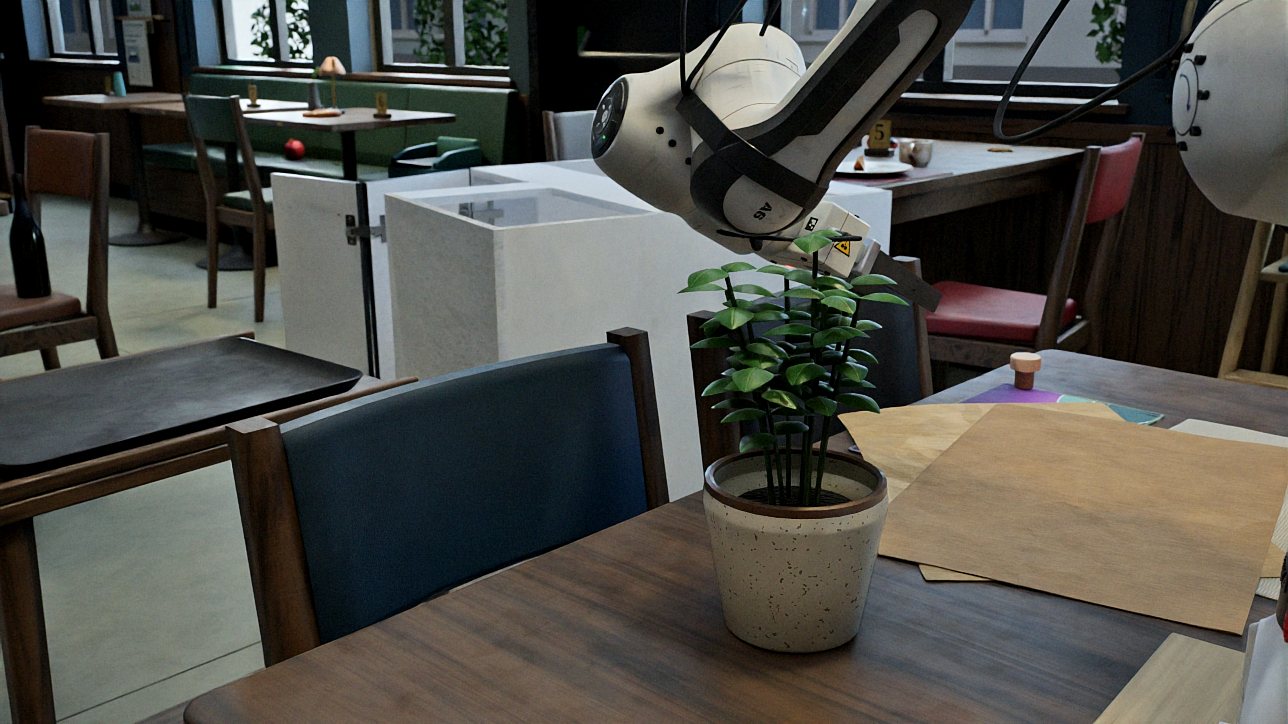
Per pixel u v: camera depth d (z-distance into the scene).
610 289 2.034
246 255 6.000
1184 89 0.491
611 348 1.076
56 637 2.373
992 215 3.948
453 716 0.696
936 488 1.017
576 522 1.060
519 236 1.928
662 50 5.042
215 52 7.287
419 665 0.751
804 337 0.779
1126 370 1.364
